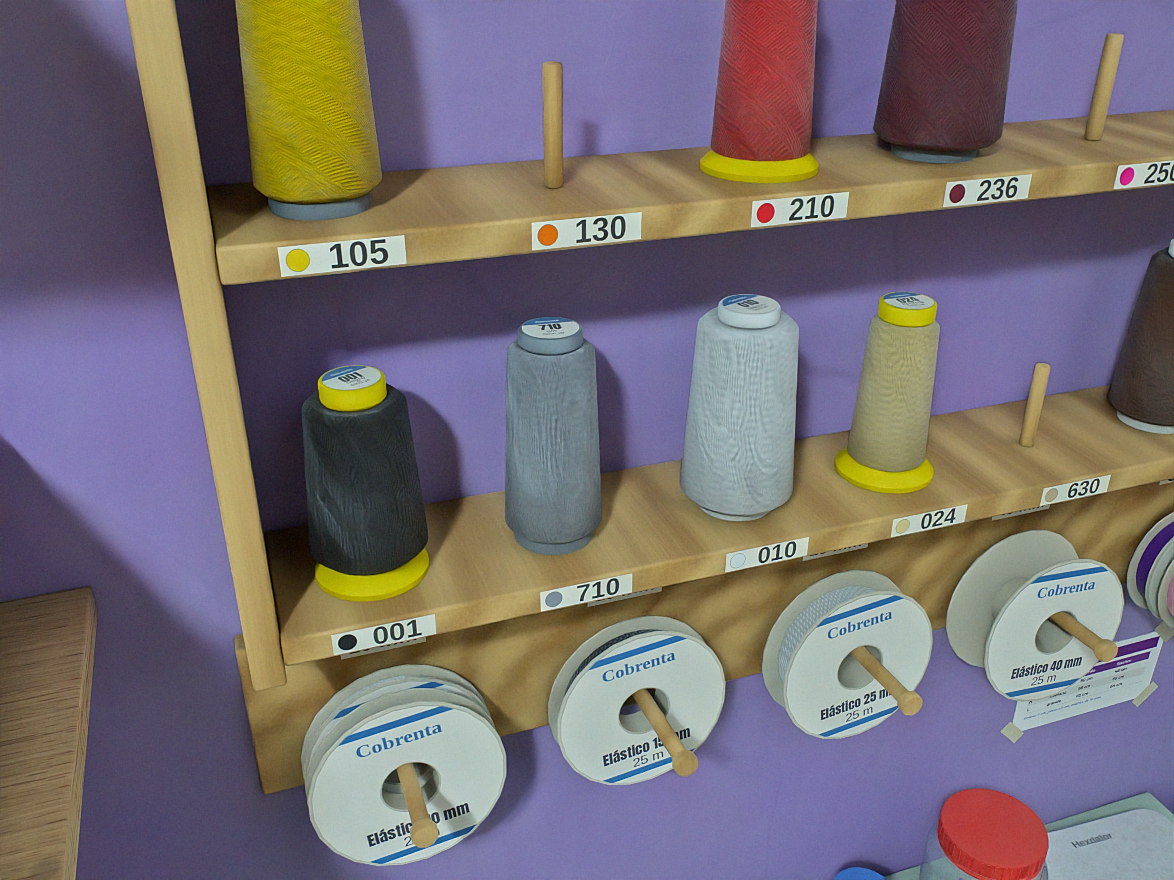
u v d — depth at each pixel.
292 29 0.407
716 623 0.710
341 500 0.503
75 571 0.560
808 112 0.502
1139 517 0.811
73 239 0.489
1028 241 0.679
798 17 0.477
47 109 0.462
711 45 0.551
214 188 0.490
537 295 0.580
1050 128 0.615
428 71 0.509
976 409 0.721
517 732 0.693
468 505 0.608
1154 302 0.661
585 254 0.579
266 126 0.425
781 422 0.564
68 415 0.523
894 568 0.744
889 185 0.502
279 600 0.528
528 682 0.676
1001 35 0.507
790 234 0.617
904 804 0.903
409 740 0.605
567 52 0.527
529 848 0.771
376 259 0.434
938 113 0.518
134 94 0.471
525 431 0.531
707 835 0.833
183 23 0.465
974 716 0.882
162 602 0.585
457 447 0.605
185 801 0.649
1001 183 0.523
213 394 0.440
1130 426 0.699
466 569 0.552
